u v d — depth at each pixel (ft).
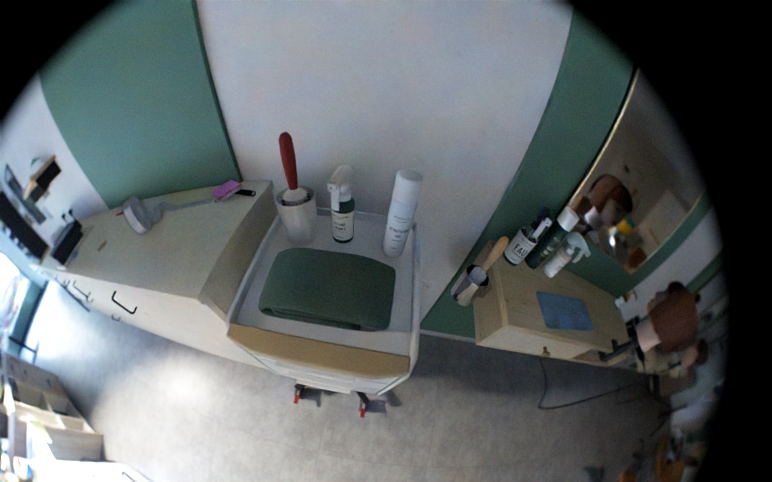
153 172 1.618
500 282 1.616
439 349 4.127
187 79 0.749
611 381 3.323
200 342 3.011
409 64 0.728
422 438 3.408
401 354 1.267
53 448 1.310
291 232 1.510
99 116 0.667
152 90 0.720
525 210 1.393
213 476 3.042
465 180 1.448
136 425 3.303
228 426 3.503
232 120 1.243
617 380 3.265
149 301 1.717
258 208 1.761
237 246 1.653
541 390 3.585
